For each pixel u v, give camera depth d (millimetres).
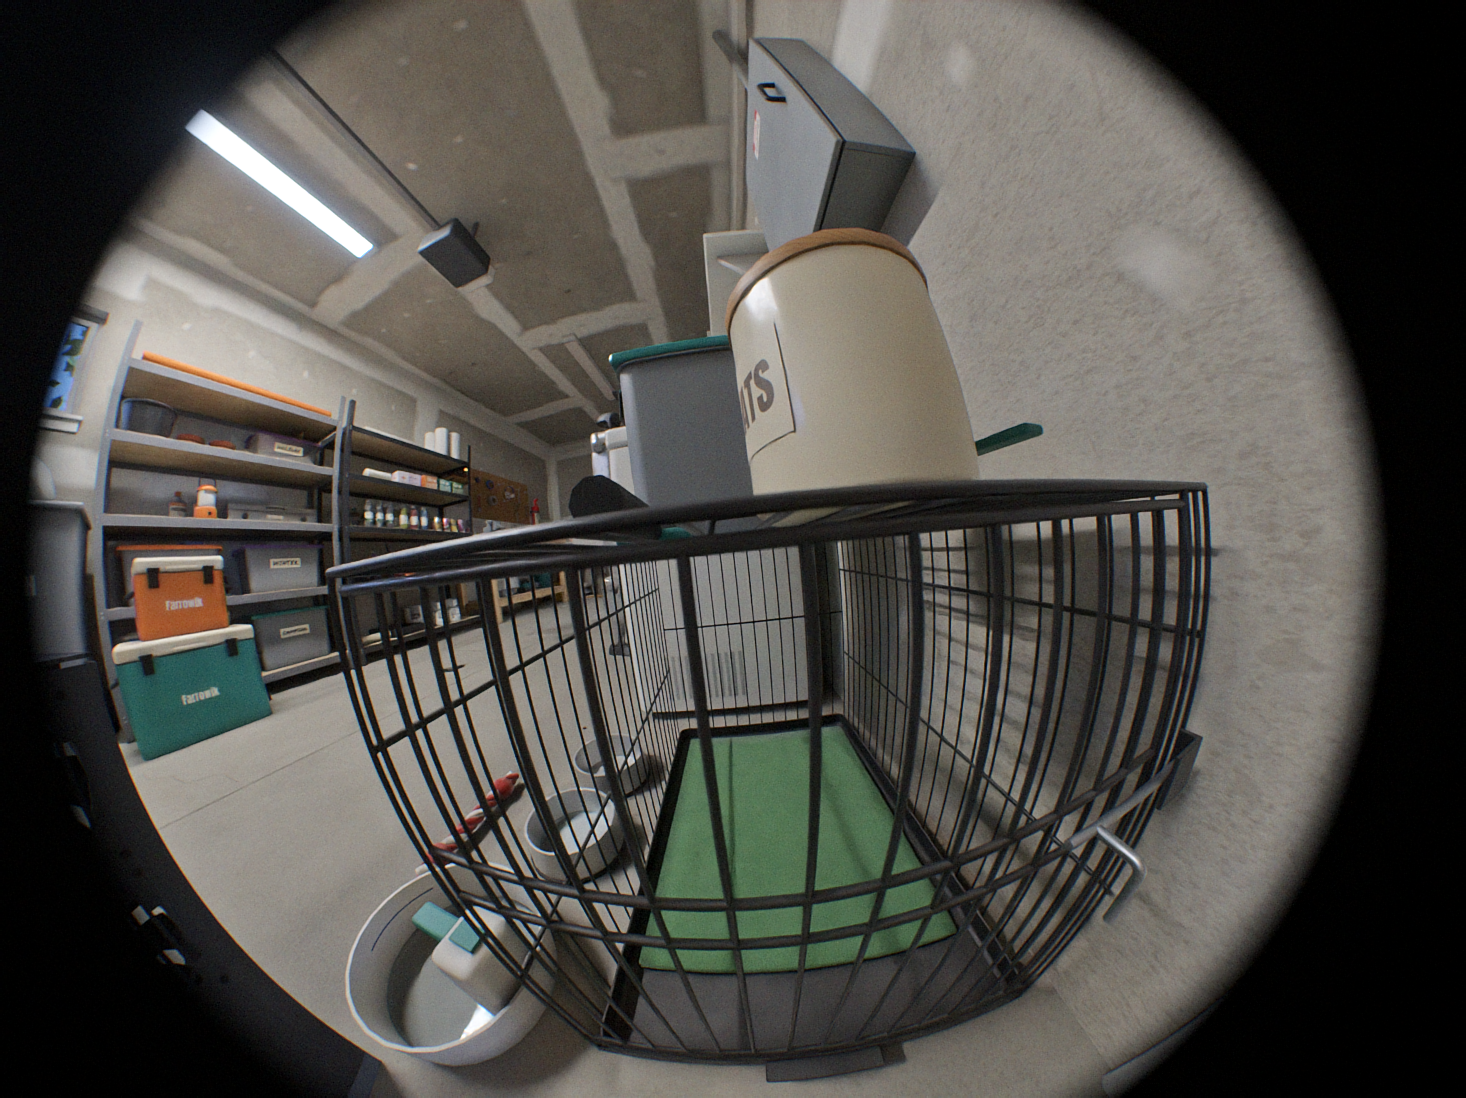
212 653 362
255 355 642
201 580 362
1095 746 124
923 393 90
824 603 898
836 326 95
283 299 672
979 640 281
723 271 815
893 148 155
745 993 73
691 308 2092
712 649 767
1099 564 59
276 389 840
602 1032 99
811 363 103
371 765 473
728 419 402
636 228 1282
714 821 68
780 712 767
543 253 1314
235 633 463
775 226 422
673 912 247
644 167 892
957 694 317
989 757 245
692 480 413
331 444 1289
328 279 775
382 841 282
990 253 151
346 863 210
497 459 3338
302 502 1136
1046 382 155
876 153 166
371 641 1368
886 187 209
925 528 62
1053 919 95
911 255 91
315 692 814
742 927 222
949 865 64
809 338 101
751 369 128
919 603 63
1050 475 174
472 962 103
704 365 397
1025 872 62
